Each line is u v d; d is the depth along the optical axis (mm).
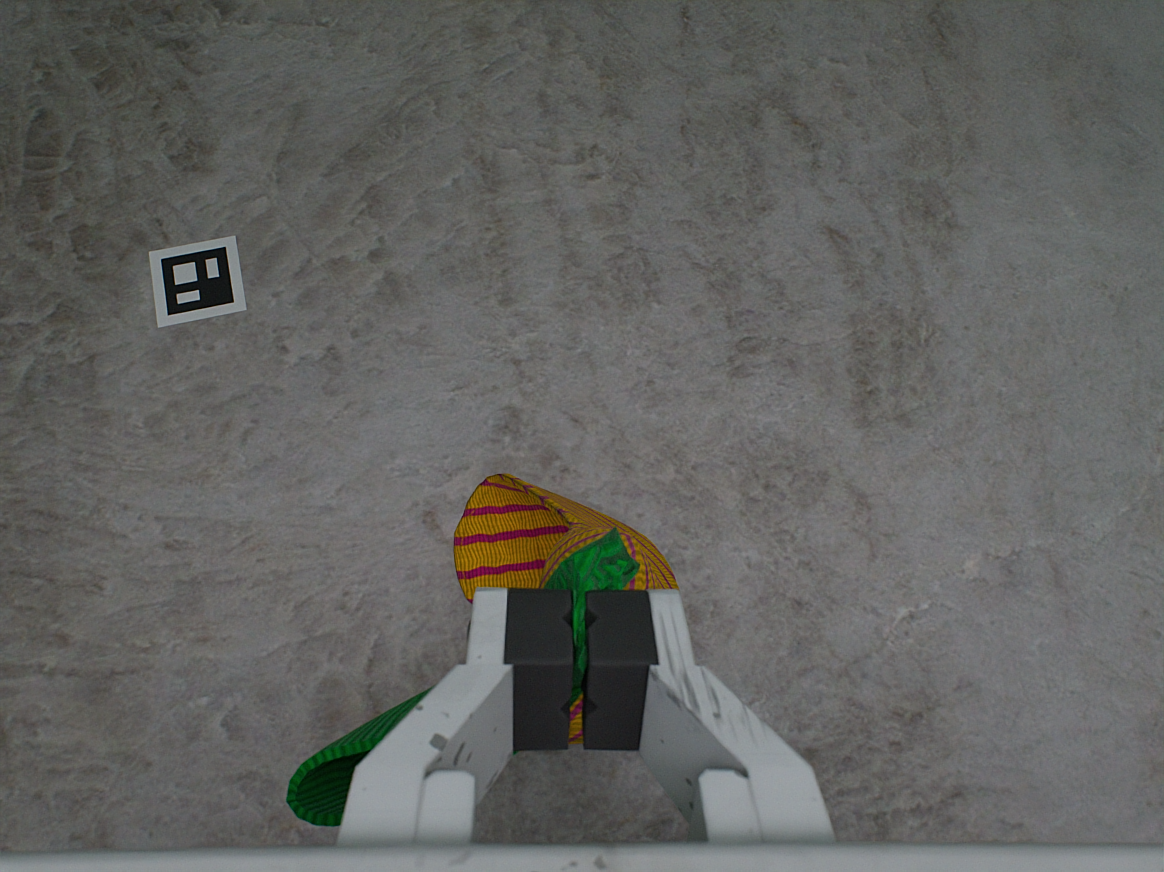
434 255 452
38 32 483
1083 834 380
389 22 496
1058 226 474
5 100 469
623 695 112
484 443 422
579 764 379
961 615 407
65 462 410
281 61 485
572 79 490
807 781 93
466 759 102
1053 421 439
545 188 468
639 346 442
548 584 150
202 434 417
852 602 406
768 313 451
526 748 117
